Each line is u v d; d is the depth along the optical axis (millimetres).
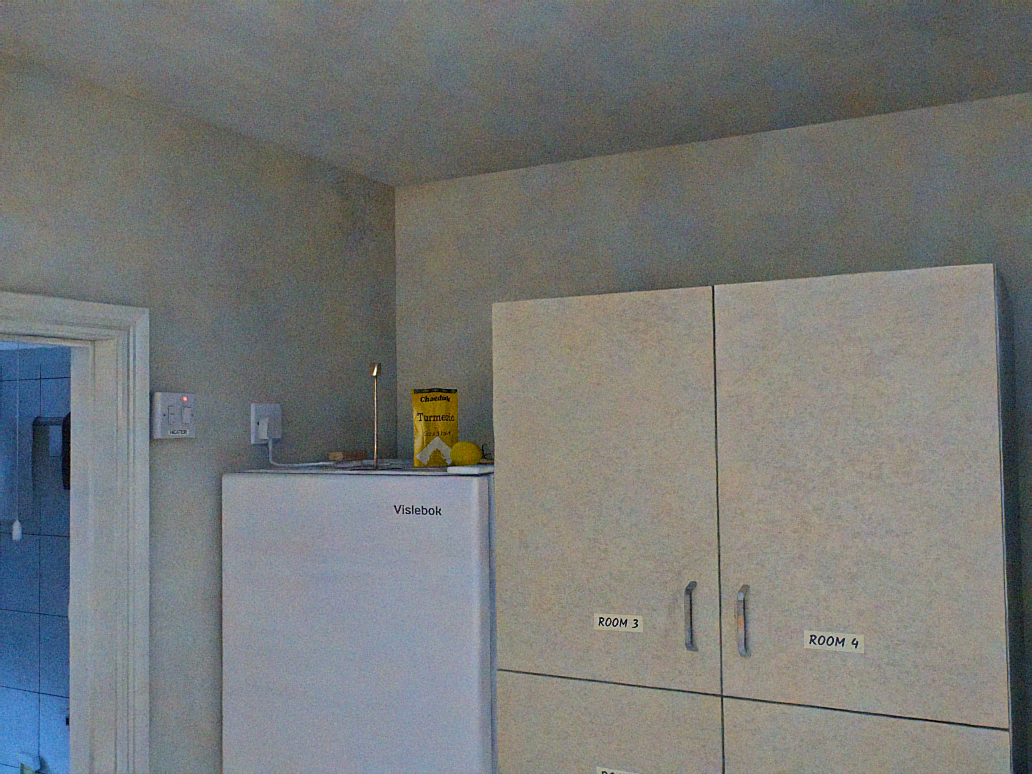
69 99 1751
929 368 1429
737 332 1562
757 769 1528
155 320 1903
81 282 1761
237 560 1970
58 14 1496
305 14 1508
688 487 1592
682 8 1505
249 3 1466
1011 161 1927
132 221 1863
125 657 1801
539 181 2411
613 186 2319
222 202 2066
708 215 2209
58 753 3164
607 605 1652
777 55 1705
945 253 1978
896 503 1444
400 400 2584
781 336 1529
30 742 3228
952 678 1403
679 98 1925
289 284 2239
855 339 1478
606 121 2066
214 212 2046
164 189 1932
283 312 2219
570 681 1679
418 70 1753
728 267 2185
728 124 2099
